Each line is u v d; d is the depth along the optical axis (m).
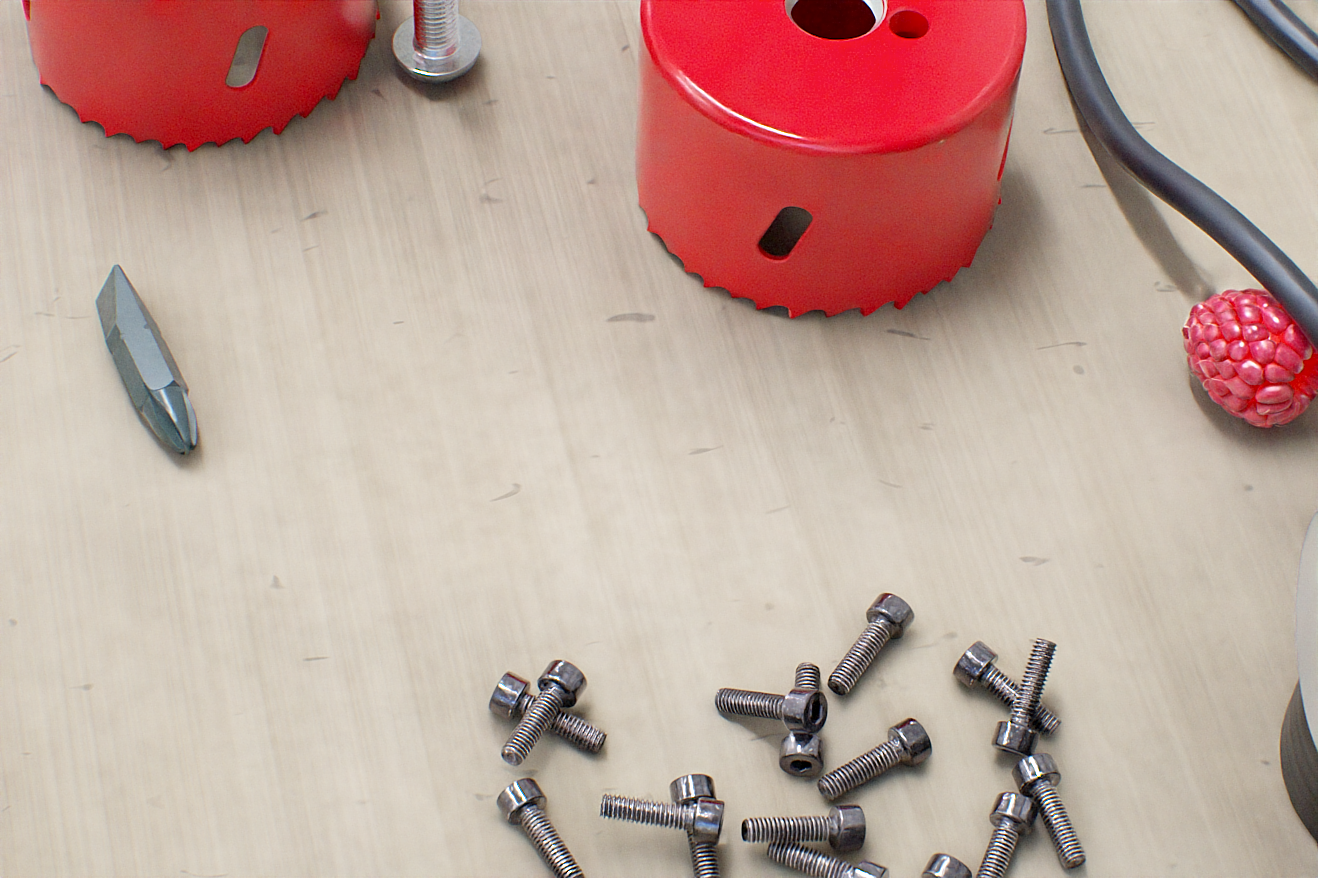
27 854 0.452
